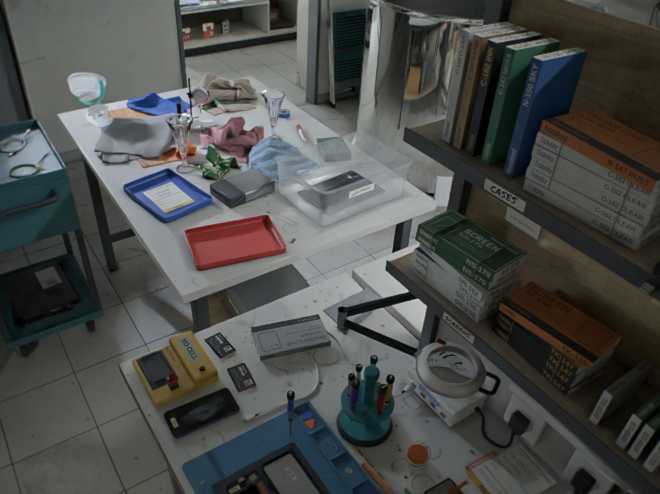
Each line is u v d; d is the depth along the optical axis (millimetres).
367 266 1645
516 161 810
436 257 1026
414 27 2904
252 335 1396
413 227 3191
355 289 1563
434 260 1034
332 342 1402
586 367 828
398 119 3227
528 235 1011
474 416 1244
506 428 1222
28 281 2446
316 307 1498
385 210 1847
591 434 810
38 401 2141
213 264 1564
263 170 1945
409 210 1854
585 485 1021
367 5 3193
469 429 1216
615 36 767
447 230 1018
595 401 862
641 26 734
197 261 1590
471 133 864
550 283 1003
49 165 2010
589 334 864
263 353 1339
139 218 1747
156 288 2687
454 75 855
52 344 2374
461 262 976
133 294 2646
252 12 5633
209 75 2567
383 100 3244
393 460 1149
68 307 2353
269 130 2271
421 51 2951
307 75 4420
